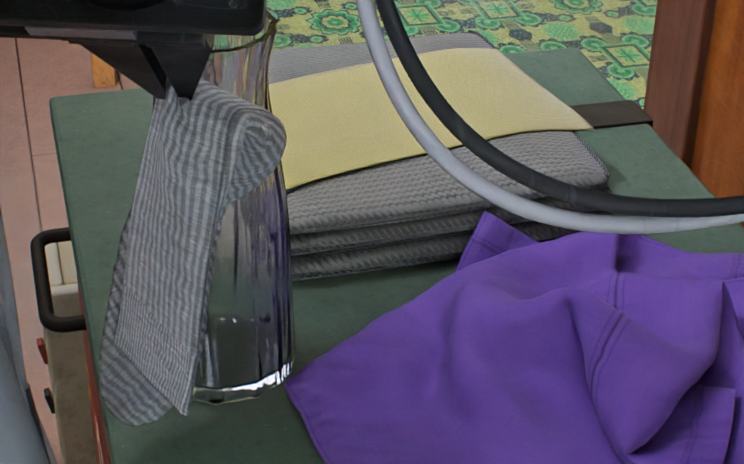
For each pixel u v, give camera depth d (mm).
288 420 763
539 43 2399
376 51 333
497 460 732
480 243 886
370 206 872
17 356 458
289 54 1046
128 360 710
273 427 757
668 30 1244
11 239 1844
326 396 763
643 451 723
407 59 329
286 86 983
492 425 741
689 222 339
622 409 723
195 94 620
